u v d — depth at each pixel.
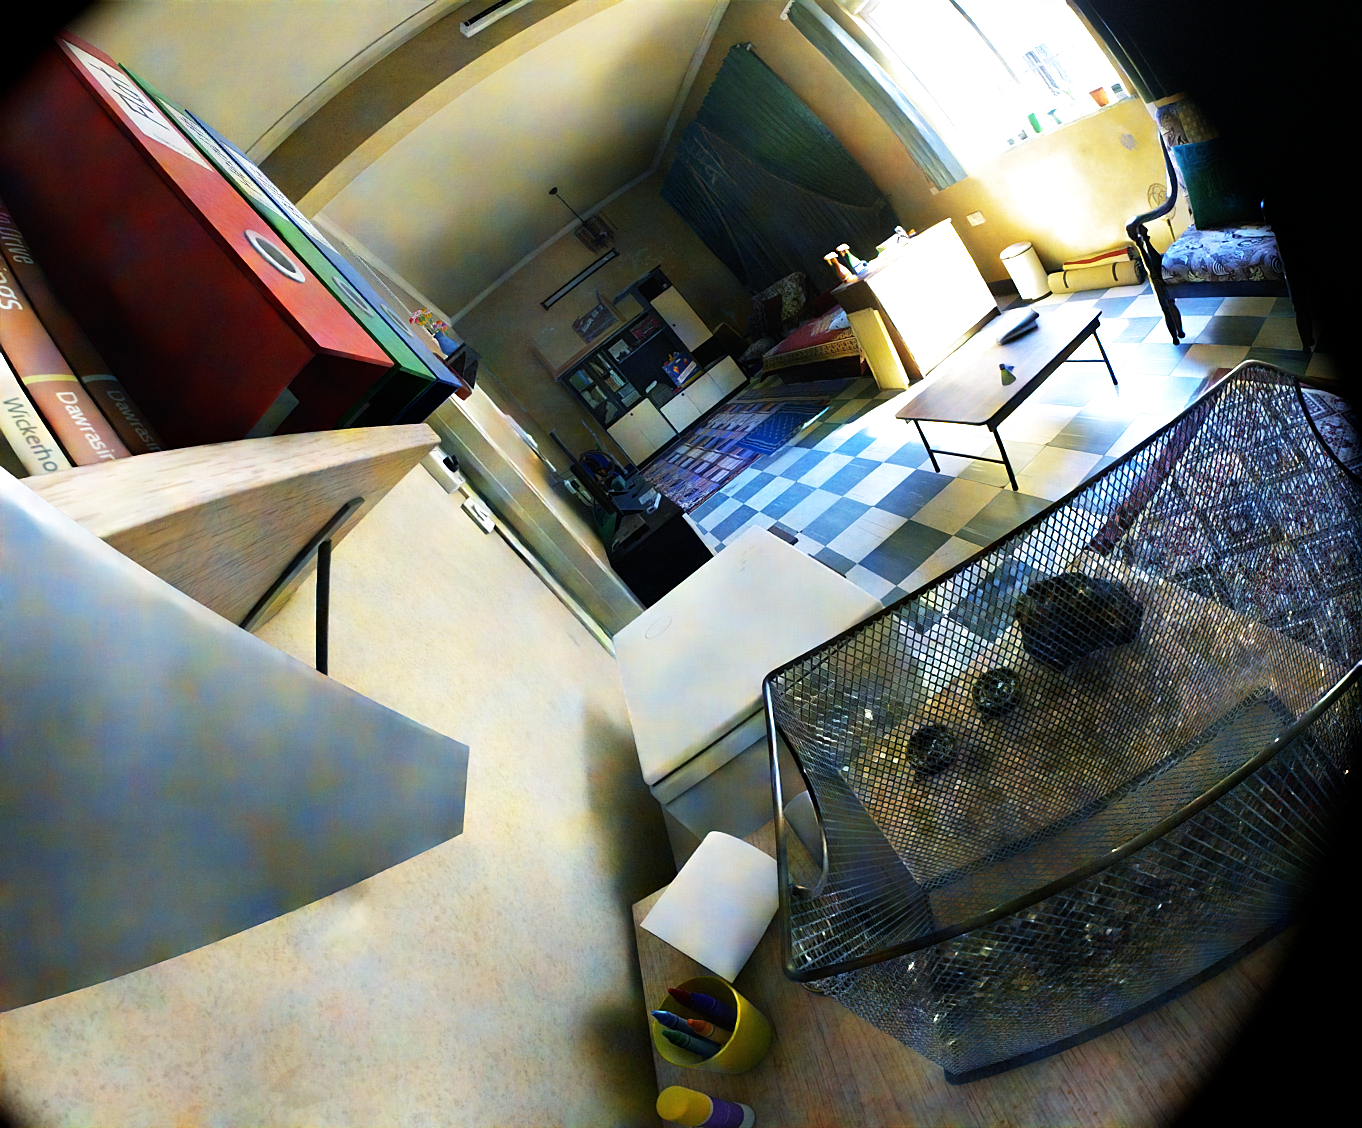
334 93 1.607
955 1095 0.192
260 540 0.181
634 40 2.632
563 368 6.418
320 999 0.220
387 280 3.690
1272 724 0.172
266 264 0.135
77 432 0.093
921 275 2.642
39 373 0.086
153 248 0.113
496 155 3.314
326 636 0.303
